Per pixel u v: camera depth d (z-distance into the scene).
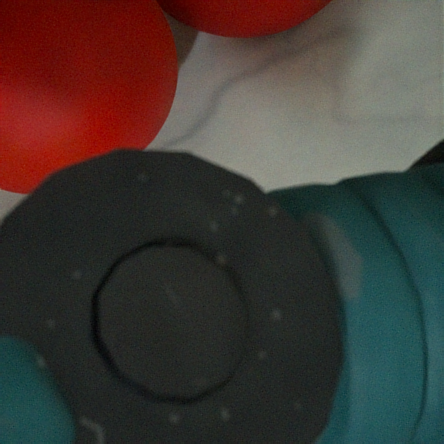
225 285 0.055
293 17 0.297
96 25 0.258
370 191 0.063
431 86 0.296
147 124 0.269
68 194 0.054
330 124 0.293
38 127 0.255
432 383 0.060
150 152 0.056
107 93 0.257
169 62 0.271
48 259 0.053
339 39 0.312
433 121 0.289
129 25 0.262
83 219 0.054
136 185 0.055
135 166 0.056
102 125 0.259
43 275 0.052
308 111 0.297
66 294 0.052
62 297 0.052
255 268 0.056
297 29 0.318
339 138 0.290
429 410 0.061
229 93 0.306
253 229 0.057
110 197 0.055
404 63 0.303
